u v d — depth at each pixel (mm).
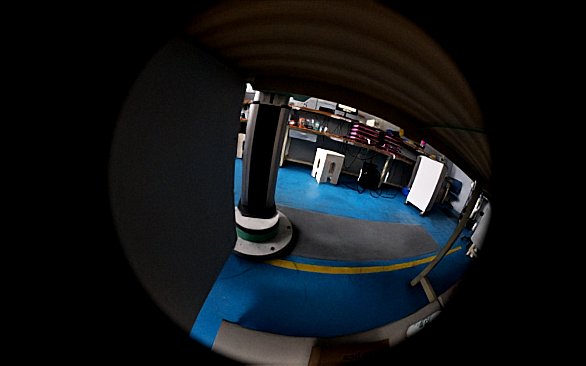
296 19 54
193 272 144
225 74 148
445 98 70
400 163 2632
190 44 56
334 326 282
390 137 1788
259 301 368
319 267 614
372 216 1241
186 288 111
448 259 516
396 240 877
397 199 1889
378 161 2675
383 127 2053
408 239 886
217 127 187
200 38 58
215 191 225
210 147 184
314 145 2685
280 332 244
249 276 478
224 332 134
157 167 86
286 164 2429
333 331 257
